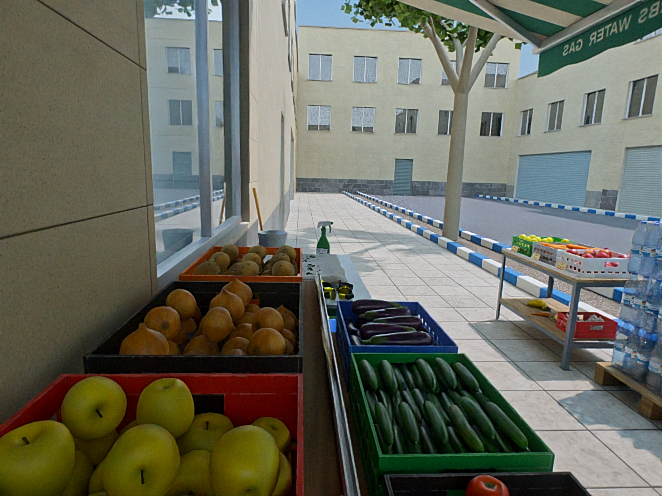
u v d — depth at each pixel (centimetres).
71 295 64.7
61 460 35.8
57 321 61.0
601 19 233.1
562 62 275.5
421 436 78.2
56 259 60.5
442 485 64.5
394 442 76.0
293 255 129.7
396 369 103.6
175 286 95.6
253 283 96.6
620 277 282.8
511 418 83.4
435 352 113.1
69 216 63.7
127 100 84.1
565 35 264.3
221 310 71.7
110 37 76.2
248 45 269.6
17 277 52.2
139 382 52.0
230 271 119.7
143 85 92.4
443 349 113.1
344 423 60.6
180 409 45.6
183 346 78.5
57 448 35.8
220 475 35.1
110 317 78.2
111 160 77.4
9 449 34.5
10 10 50.2
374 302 144.9
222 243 205.2
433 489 64.6
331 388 70.3
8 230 50.4
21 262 52.9
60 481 35.9
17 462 33.7
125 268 84.5
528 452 74.2
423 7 288.8
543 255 325.2
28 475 33.8
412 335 115.5
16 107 51.5
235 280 89.9
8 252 50.5
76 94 65.1
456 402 90.4
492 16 263.0
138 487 35.8
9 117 50.3
